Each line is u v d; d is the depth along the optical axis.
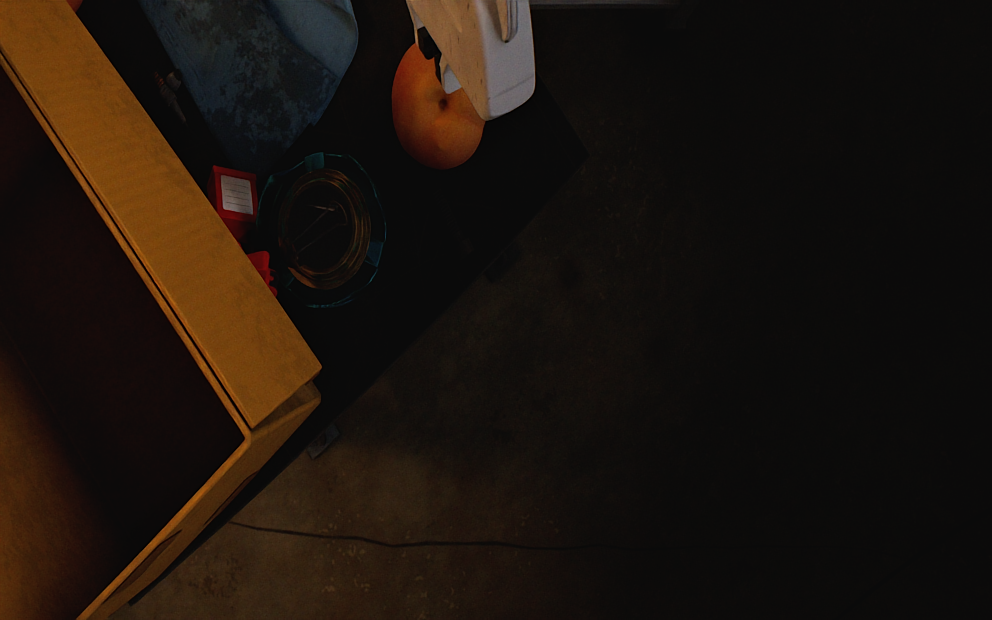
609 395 1.409
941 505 1.123
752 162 1.300
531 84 0.486
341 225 0.690
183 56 0.811
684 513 1.330
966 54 1.134
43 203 0.865
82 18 0.860
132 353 0.818
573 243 1.453
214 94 0.796
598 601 1.392
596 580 1.397
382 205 0.699
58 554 0.700
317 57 0.757
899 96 1.176
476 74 0.489
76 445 0.838
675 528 1.335
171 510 0.794
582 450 1.426
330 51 0.752
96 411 0.831
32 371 0.862
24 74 0.591
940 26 1.151
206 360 0.528
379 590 1.579
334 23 0.751
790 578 1.225
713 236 1.332
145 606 1.784
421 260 0.711
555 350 1.460
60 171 0.859
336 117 0.749
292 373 0.559
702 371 1.330
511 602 1.467
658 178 1.384
